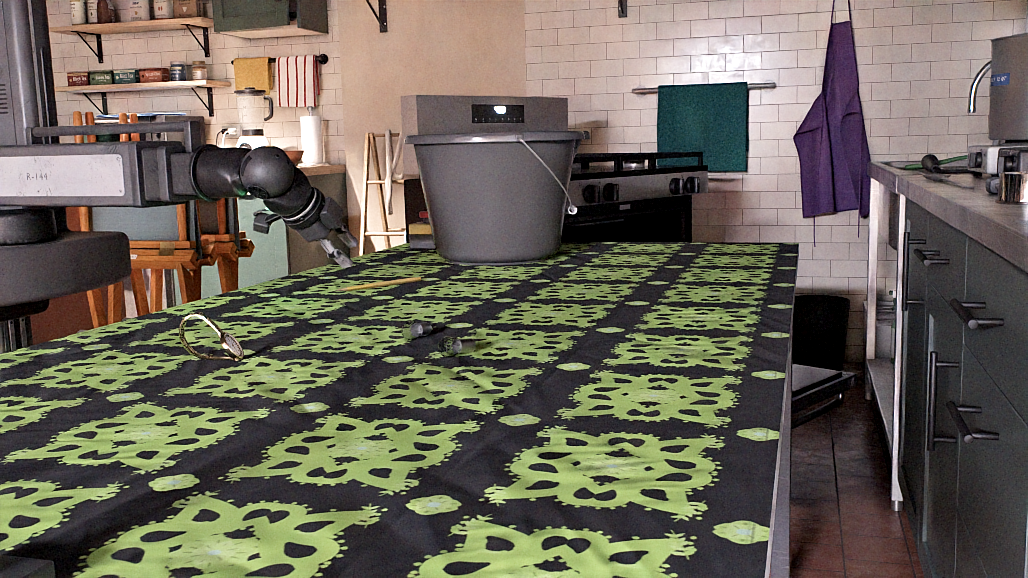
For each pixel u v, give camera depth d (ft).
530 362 3.311
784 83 13.887
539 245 5.933
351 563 1.761
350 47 15.666
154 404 2.901
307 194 4.571
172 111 16.753
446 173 5.795
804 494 9.029
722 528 1.872
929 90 13.372
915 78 13.400
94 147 4.705
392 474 2.228
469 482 2.161
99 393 3.052
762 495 2.037
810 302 14.157
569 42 14.664
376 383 3.079
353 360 3.417
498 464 2.276
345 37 15.665
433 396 2.902
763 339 3.579
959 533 5.147
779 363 3.199
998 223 3.896
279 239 14.222
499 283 5.167
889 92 13.517
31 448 2.503
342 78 15.782
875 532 8.136
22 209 5.372
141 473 2.285
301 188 4.560
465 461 2.304
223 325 4.163
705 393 2.852
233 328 4.087
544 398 2.845
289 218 4.618
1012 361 3.918
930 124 13.430
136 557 1.814
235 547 1.846
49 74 5.773
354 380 3.126
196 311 4.541
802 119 13.888
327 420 2.680
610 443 2.410
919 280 7.250
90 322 10.398
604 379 3.050
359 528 1.920
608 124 14.675
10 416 2.814
